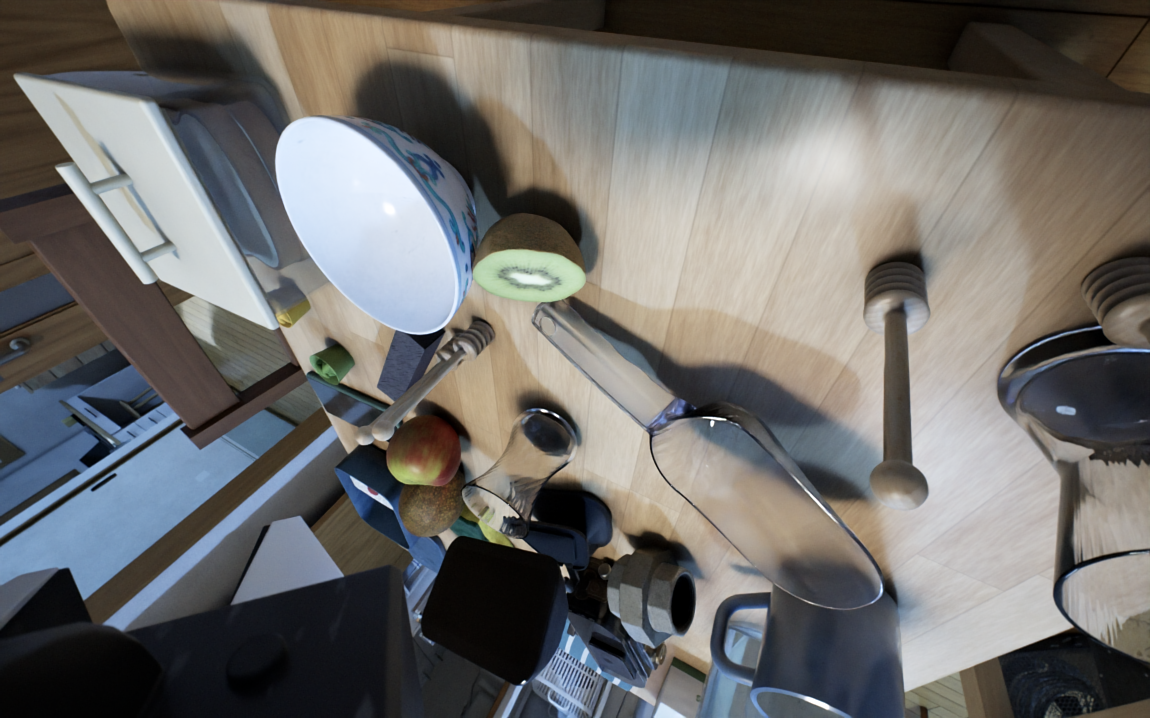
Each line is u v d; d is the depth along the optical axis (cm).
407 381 39.0
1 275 105.7
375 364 45.9
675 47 17.6
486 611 35.9
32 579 9.5
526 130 22.1
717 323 23.5
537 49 19.5
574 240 24.7
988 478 21.5
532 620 32.8
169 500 283.0
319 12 23.7
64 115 27.6
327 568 9.4
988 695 55.1
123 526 270.0
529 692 211.9
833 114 16.0
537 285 24.0
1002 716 53.6
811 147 16.9
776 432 26.1
